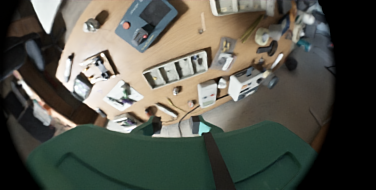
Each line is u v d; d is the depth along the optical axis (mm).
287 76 206
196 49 192
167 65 208
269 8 108
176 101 302
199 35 172
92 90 242
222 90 292
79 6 480
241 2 117
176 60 190
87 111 1132
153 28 140
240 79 213
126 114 318
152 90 260
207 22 155
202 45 187
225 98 327
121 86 227
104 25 138
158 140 51
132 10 116
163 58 200
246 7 122
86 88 219
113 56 184
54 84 729
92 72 191
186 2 130
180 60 203
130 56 189
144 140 50
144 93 265
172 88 261
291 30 125
